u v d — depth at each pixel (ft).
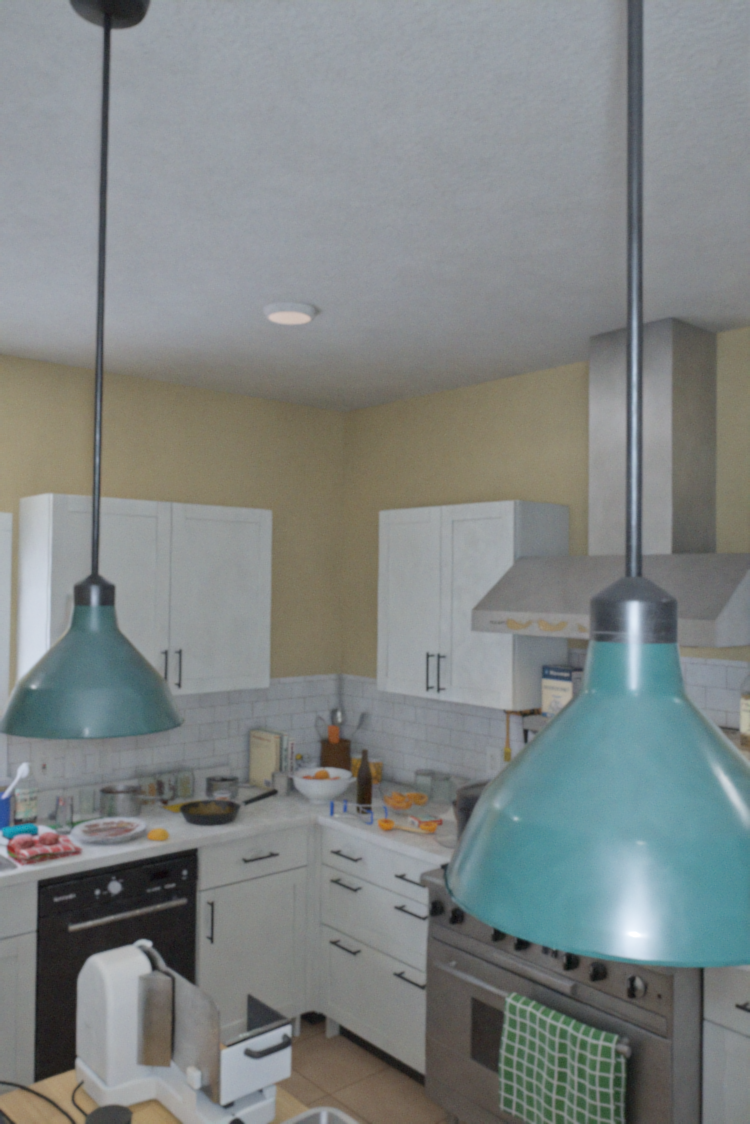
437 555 11.925
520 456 12.301
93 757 12.270
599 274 8.298
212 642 12.304
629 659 1.980
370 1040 11.246
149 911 10.390
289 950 11.925
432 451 13.597
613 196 6.622
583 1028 8.073
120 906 10.368
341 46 4.802
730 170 6.175
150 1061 5.317
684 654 10.378
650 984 7.817
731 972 7.739
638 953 1.655
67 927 9.808
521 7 4.453
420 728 13.631
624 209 6.849
